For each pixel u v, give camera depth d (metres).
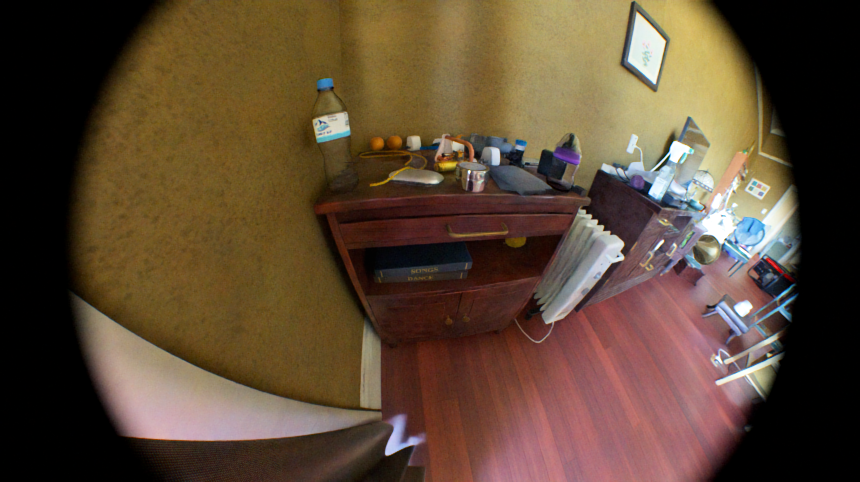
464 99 0.543
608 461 0.281
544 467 0.346
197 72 0.057
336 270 0.470
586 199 0.349
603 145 0.667
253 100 0.141
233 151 0.131
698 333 0.541
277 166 0.222
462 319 0.602
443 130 0.613
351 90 0.472
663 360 0.525
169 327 0.056
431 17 0.342
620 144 0.658
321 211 0.294
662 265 0.945
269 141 0.193
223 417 0.066
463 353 0.791
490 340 0.838
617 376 0.561
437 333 0.694
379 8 0.302
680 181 0.634
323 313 0.359
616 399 0.475
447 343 0.834
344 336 0.452
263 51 0.124
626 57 0.347
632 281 0.898
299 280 0.285
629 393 0.473
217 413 0.063
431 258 0.514
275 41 0.136
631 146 0.655
